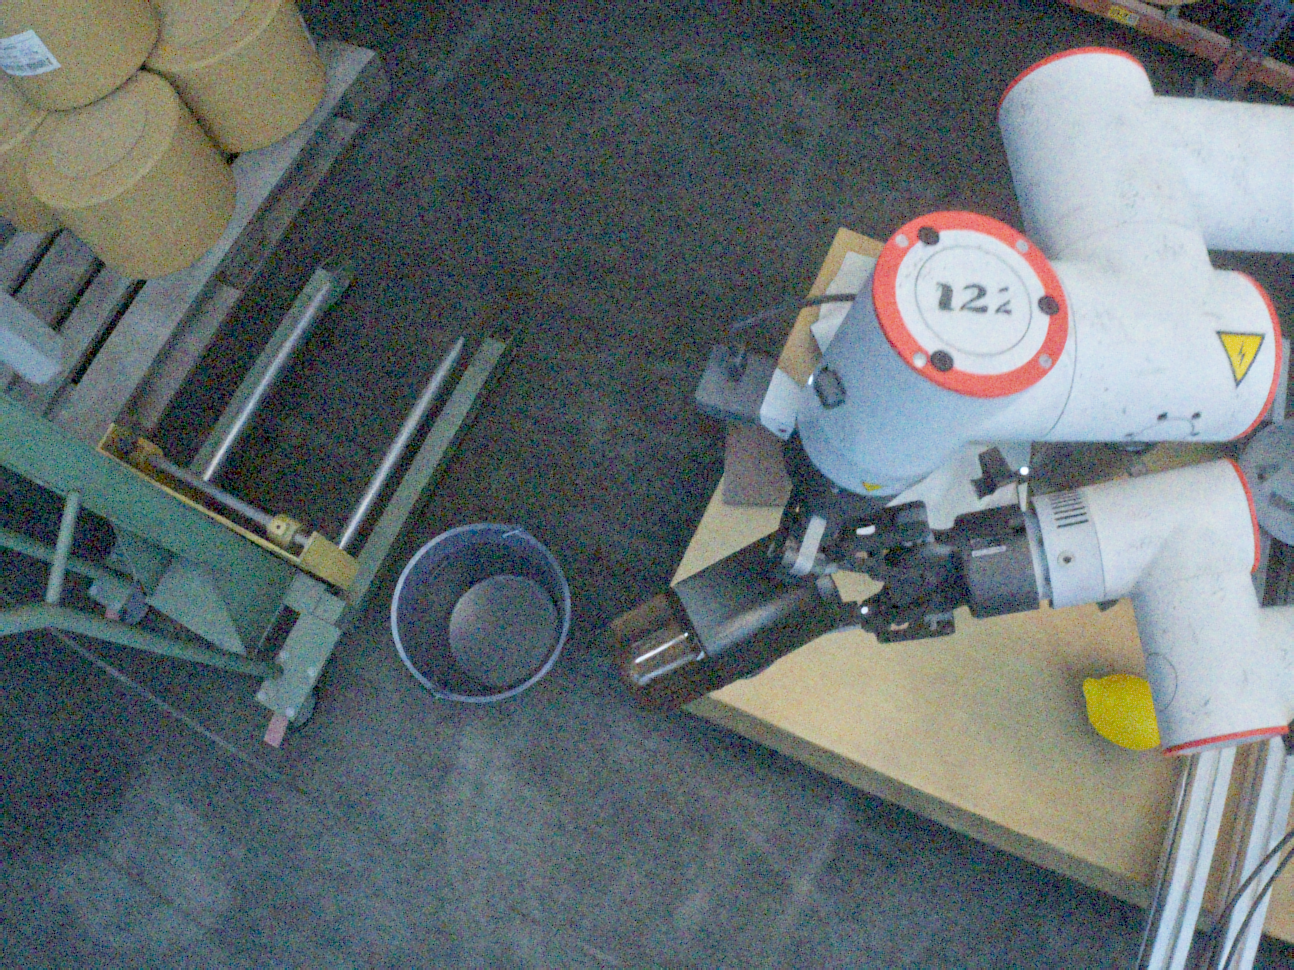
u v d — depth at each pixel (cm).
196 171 178.9
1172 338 34.4
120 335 188.2
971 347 33.0
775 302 197.6
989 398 32.8
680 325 196.9
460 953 156.9
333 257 199.7
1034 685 93.2
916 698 93.5
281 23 181.6
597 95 219.8
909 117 213.0
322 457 191.2
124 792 169.1
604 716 170.3
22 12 145.4
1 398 88.3
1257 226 39.6
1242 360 34.6
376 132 220.1
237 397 186.7
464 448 190.1
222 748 171.5
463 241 207.3
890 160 208.9
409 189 213.3
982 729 92.0
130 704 175.2
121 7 162.1
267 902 161.1
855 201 205.4
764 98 216.9
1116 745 90.4
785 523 55.8
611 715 170.3
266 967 157.0
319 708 173.4
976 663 94.4
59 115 172.3
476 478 187.7
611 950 156.0
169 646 123.7
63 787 169.8
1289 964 145.1
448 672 164.3
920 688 93.9
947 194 205.0
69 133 169.9
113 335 188.3
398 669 175.3
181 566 169.0
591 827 163.6
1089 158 38.1
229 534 140.9
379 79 217.6
